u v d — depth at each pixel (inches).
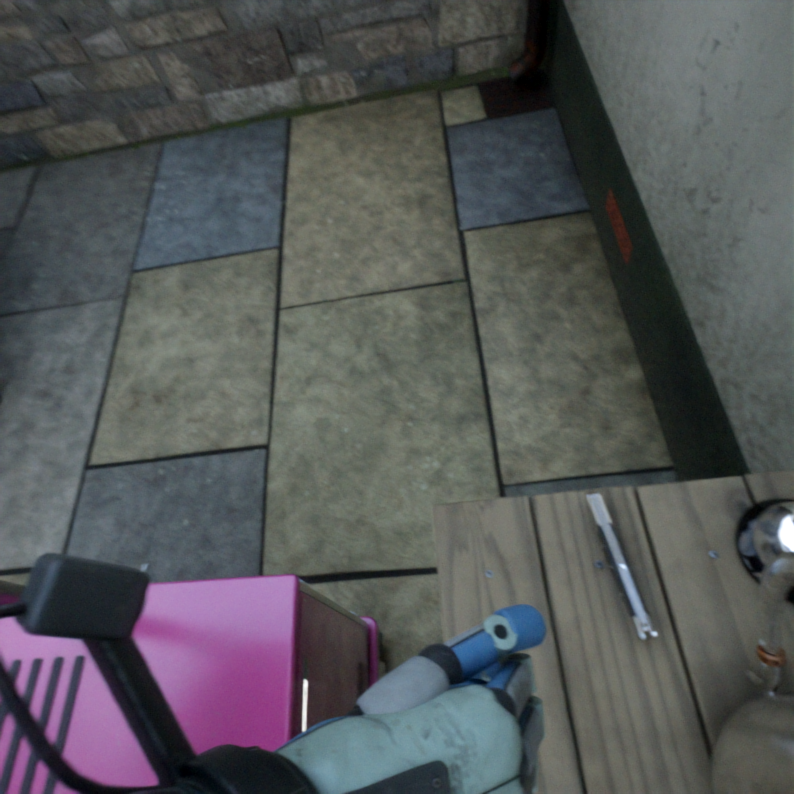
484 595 18.30
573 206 66.70
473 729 6.97
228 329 66.54
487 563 18.77
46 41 75.29
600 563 18.12
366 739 6.45
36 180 88.90
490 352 58.76
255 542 52.97
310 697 26.02
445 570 18.90
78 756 23.81
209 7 72.56
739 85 32.73
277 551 52.17
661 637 16.89
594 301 59.70
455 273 64.75
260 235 73.65
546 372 56.51
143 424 61.98
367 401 58.41
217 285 70.43
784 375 31.77
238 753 5.72
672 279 45.29
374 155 77.61
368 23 75.01
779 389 32.42
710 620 16.89
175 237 76.50
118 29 74.35
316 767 6.08
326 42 77.05
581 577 18.08
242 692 23.90
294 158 80.36
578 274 61.77
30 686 25.51
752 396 35.44
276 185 78.03
